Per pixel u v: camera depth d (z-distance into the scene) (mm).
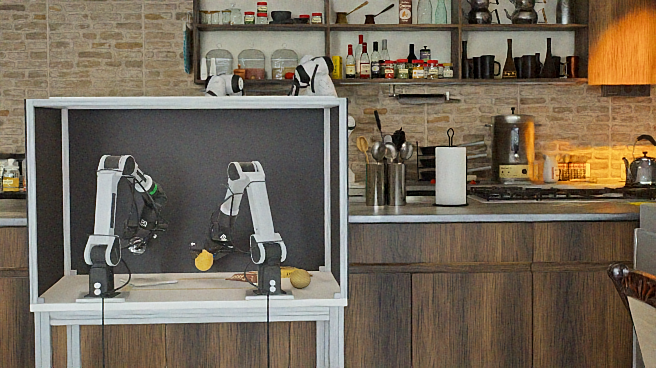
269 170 4072
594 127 7363
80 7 7176
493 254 4320
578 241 4332
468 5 7274
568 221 4769
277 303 3429
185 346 4286
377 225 4295
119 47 7202
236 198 3662
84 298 3403
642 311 2563
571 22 7057
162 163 4042
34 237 3363
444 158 4693
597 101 7359
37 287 3385
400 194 4749
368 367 4321
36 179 3494
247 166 3587
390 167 4750
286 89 7255
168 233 4056
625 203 4819
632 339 4362
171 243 4059
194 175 4052
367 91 7286
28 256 3365
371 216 4272
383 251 4301
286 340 4302
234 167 3570
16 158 6942
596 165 7378
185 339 4285
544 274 4333
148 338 4278
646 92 7101
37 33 7174
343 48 7253
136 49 7210
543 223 4323
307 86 6661
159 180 4044
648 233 3942
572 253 4334
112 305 3391
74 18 7177
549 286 4337
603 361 4361
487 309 4330
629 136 7376
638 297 2501
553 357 4352
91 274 3418
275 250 3484
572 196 5212
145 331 4276
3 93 7188
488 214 4293
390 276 4307
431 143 7327
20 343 4258
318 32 7241
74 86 7202
